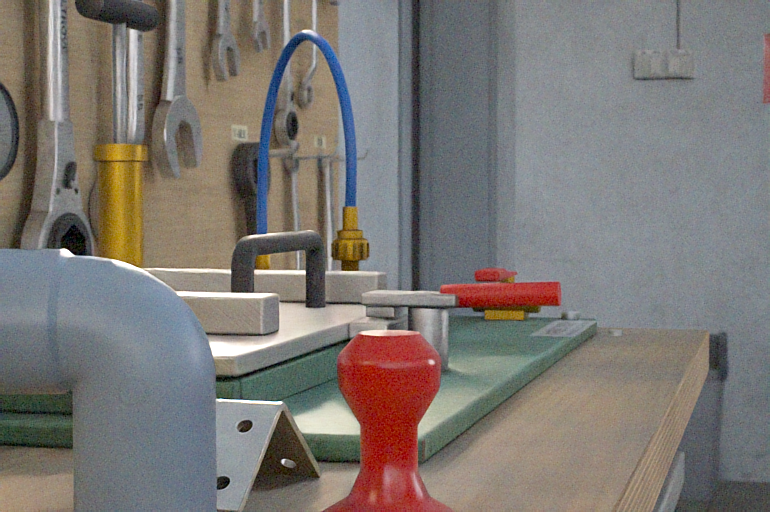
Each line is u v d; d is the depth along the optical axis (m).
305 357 0.698
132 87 1.610
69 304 0.394
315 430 0.583
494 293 0.761
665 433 0.706
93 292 0.396
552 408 0.718
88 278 0.398
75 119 1.575
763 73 4.214
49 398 0.624
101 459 0.397
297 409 0.639
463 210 4.026
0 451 0.598
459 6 4.000
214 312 0.689
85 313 0.393
